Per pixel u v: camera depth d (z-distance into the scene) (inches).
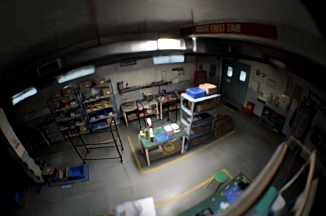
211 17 59.37
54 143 161.28
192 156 125.39
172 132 118.78
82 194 93.27
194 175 104.79
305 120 60.27
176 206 81.36
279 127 116.28
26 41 36.25
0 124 50.84
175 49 61.81
